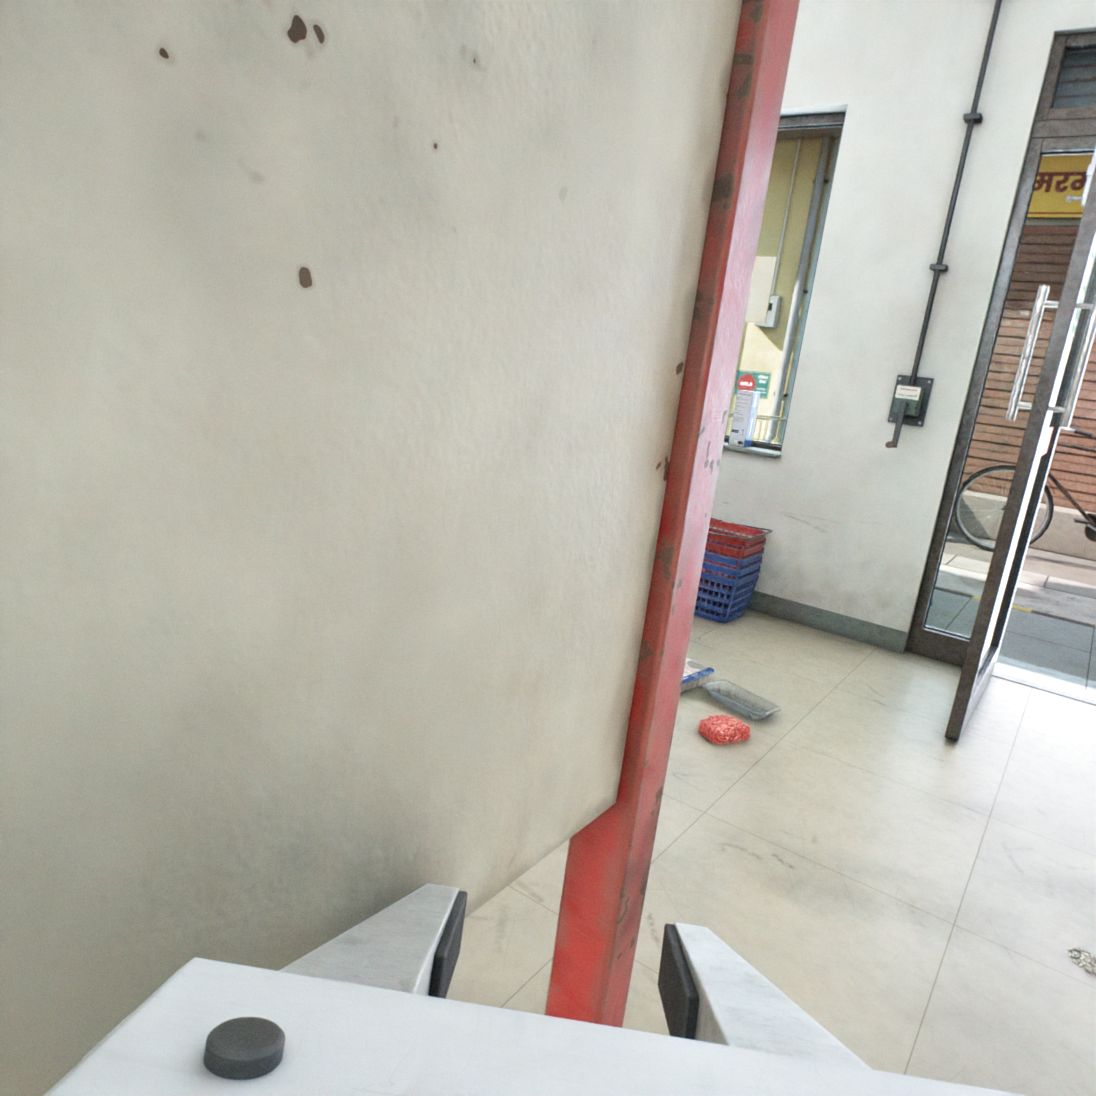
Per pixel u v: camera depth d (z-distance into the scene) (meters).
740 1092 0.068
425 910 0.153
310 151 0.110
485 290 0.146
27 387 0.089
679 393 0.219
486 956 1.542
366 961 0.126
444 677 0.163
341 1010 0.073
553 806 0.216
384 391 0.132
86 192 0.089
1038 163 3.105
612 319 0.183
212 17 0.096
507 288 0.151
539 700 0.197
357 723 0.146
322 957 0.125
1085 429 6.711
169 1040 0.065
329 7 0.108
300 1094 0.060
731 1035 0.118
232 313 0.107
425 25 0.121
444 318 0.139
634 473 0.209
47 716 0.100
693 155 0.194
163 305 0.099
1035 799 2.400
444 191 0.132
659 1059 0.072
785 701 2.902
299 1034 0.068
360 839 0.154
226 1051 0.061
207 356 0.105
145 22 0.090
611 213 0.172
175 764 0.116
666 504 0.227
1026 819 2.279
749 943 1.659
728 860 1.930
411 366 0.135
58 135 0.086
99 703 0.105
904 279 3.363
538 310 0.160
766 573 3.884
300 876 0.143
